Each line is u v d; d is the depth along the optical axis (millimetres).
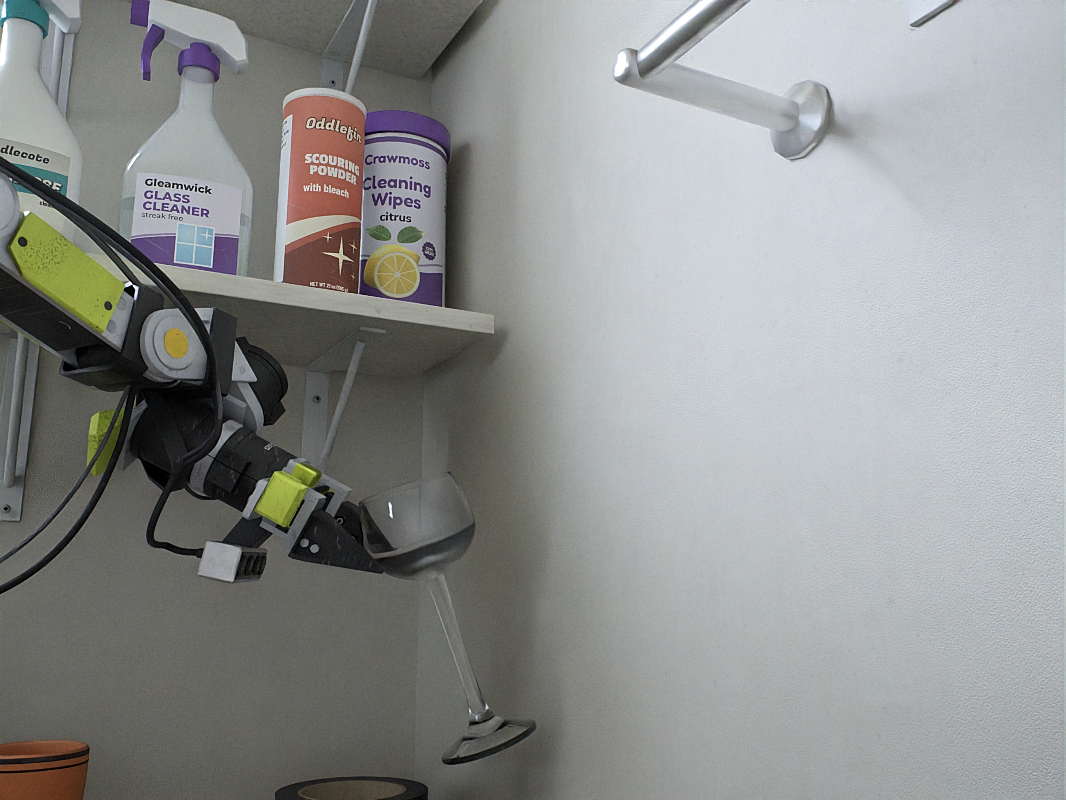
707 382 584
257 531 683
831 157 509
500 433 832
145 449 681
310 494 641
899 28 476
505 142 884
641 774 603
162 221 765
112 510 842
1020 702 385
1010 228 410
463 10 942
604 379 690
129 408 658
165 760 825
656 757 592
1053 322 389
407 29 974
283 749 873
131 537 845
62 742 717
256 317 779
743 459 548
